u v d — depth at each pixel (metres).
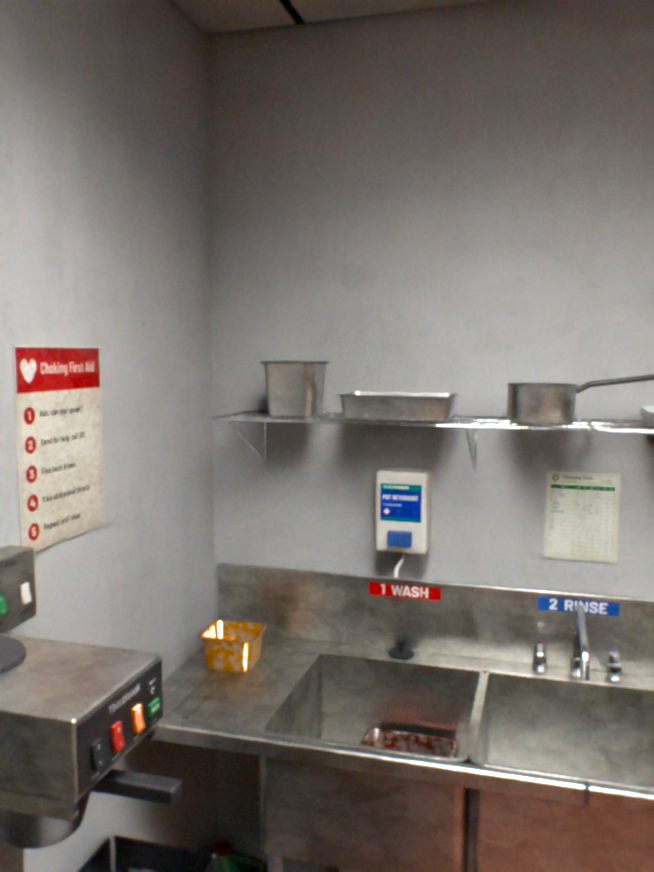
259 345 2.392
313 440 2.376
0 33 1.463
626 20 2.023
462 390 2.238
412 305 2.251
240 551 2.482
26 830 0.970
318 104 2.264
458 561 2.293
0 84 1.468
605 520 2.163
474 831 1.719
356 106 2.235
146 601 2.083
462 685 2.212
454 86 2.156
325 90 2.254
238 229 2.371
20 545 1.566
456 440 2.258
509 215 2.152
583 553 2.188
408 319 2.259
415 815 1.750
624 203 2.070
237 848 2.600
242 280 2.385
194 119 2.267
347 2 2.103
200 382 2.365
